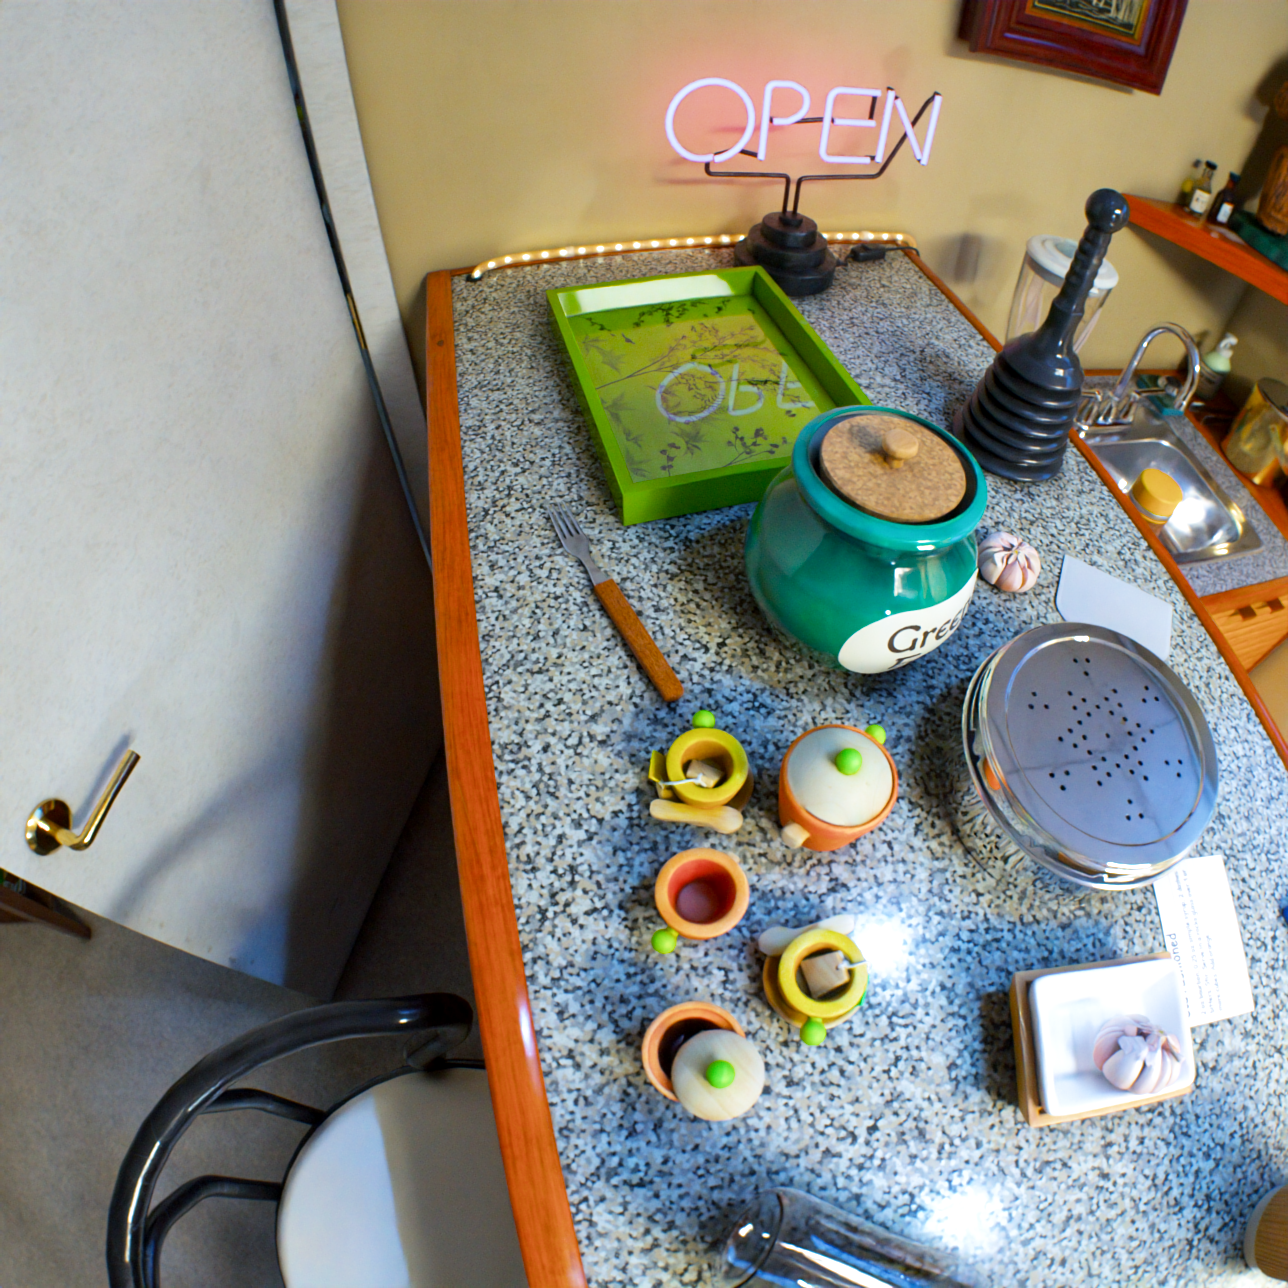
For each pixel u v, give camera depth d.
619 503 0.625
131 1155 0.377
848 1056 0.396
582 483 0.665
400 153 0.757
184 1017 1.268
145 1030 1.241
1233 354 1.238
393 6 0.605
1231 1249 0.287
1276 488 1.111
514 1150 0.361
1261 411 1.043
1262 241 0.878
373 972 1.360
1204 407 1.226
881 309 0.862
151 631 0.710
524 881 0.460
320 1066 1.242
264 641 0.925
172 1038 1.239
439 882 1.477
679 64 0.733
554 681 0.546
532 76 0.715
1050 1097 0.334
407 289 0.915
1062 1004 0.386
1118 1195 0.328
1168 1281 0.285
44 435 0.512
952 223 0.982
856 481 0.440
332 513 1.017
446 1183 0.532
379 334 0.948
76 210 0.461
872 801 0.413
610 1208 0.345
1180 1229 0.306
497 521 0.638
